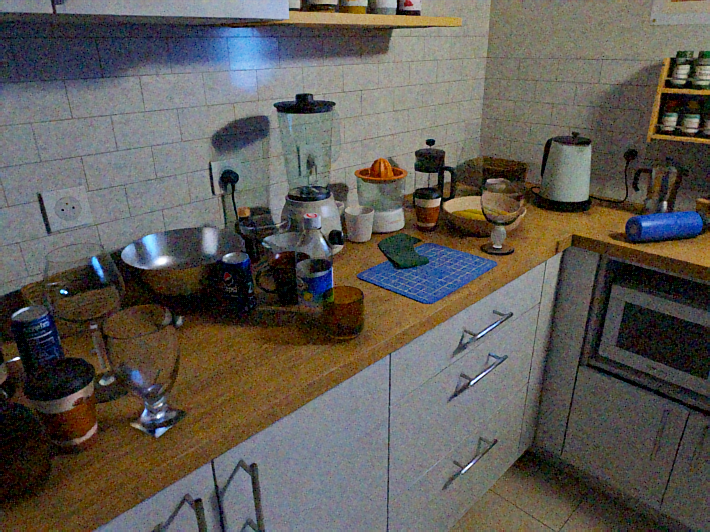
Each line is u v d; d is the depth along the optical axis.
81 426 0.693
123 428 0.751
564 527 1.628
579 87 1.776
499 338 1.379
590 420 1.635
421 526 1.360
